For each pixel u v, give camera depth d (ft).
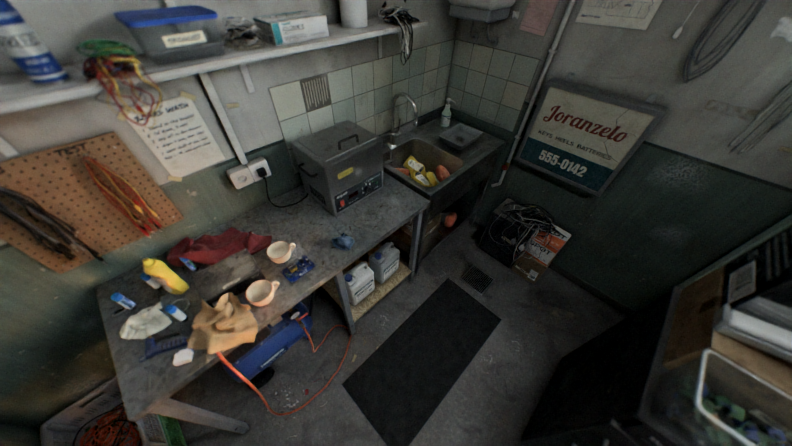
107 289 3.378
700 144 3.963
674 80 3.825
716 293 2.608
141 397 2.597
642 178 4.665
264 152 4.067
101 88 2.082
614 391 2.931
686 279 4.965
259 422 4.666
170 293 3.360
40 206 2.593
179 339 2.909
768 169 3.628
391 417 4.745
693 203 4.352
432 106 6.475
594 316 6.153
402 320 5.986
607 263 5.881
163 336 2.944
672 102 3.949
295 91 3.899
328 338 5.679
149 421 3.986
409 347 5.576
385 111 5.427
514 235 6.293
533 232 6.412
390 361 5.384
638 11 3.732
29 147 2.442
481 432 4.639
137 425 3.728
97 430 3.810
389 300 6.314
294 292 3.408
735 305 2.319
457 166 5.646
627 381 2.839
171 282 3.179
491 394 5.036
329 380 5.110
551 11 4.395
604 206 5.334
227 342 2.896
